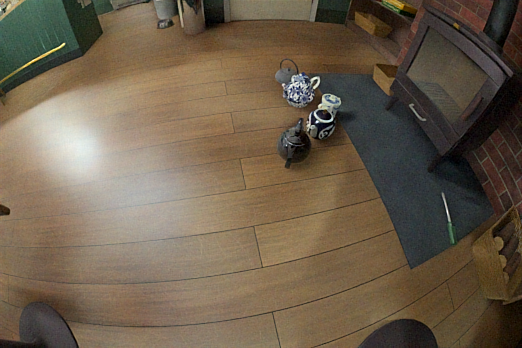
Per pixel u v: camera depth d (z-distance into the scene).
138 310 0.531
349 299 0.571
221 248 0.663
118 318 0.506
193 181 0.799
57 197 0.725
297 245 0.674
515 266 0.398
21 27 0.932
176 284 0.590
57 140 0.912
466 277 0.559
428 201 0.760
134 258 0.624
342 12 1.804
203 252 0.653
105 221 0.688
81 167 0.818
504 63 0.316
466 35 0.434
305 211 0.743
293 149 0.754
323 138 0.893
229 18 1.741
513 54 0.408
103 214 0.703
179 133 0.935
